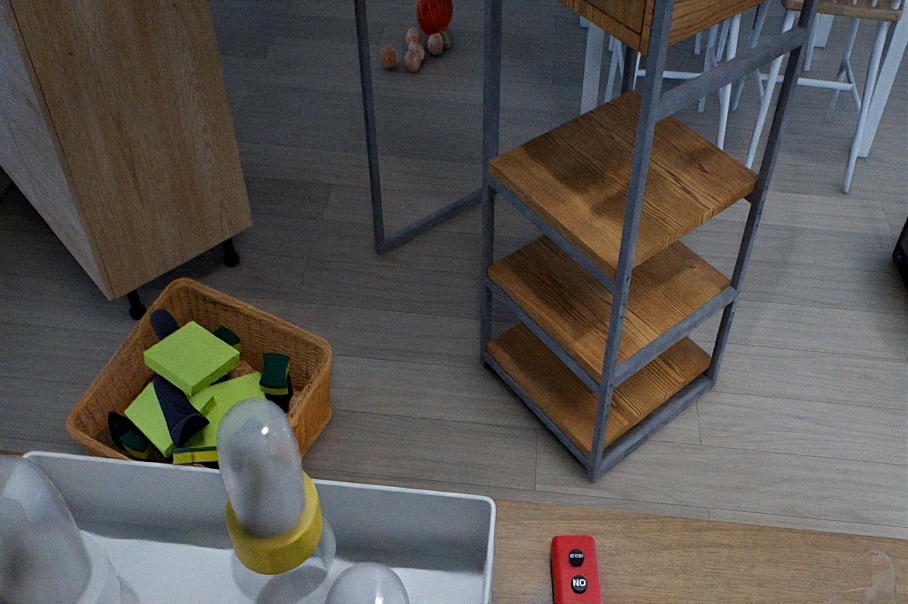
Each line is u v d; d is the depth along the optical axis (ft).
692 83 4.339
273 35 10.049
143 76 5.829
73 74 5.472
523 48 10.135
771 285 7.548
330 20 10.358
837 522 5.939
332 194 8.103
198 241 6.819
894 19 7.427
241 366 6.260
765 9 8.576
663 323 5.782
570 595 1.629
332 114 9.005
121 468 1.647
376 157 6.939
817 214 8.265
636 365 5.531
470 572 1.710
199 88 6.189
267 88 9.279
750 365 6.892
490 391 6.576
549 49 10.149
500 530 1.795
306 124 8.858
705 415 6.522
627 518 1.830
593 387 5.541
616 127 5.831
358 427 6.283
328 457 6.092
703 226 8.056
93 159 5.841
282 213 7.879
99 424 6.185
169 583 1.662
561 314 5.791
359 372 6.639
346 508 1.675
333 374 6.612
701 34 10.094
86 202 5.950
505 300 6.034
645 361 5.594
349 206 7.995
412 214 7.963
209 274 7.289
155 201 6.356
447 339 6.920
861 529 5.910
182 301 6.470
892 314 7.375
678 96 4.252
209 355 5.981
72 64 5.438
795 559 1.783
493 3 4.844
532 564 1.746
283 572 1.397
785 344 7.070
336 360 6.710
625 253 4.728
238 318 6.311
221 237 6.972
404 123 8.960
